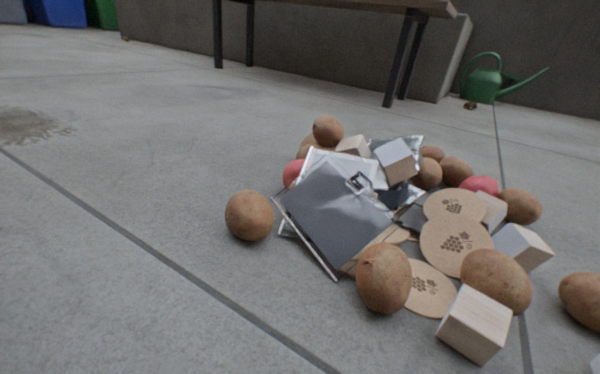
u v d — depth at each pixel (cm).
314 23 181.1
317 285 36.3
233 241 41.6
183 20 235.3
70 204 44.6
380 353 29.4
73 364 25.1
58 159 56.5
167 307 31.1
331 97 144.6
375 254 32.9
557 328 34.8
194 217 45.5
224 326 29.9
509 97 199.3
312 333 30.4
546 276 43.1
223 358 27.1
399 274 31.3
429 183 61.4
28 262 34.1
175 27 242.8
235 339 28.8
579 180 81.5
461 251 41.3
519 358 30.7
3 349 25.5
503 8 183.6
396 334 31.5
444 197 52.9
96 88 106.2
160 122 82.2
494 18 187.6
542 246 40.7
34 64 129.5
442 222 43.7
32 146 60.0
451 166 63.2
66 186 48.7
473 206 49.2
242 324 30.4
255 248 40.9
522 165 87.1
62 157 57.4
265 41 203.9
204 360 26.7
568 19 170.8
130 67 150.9
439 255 41.7
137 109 90.1
